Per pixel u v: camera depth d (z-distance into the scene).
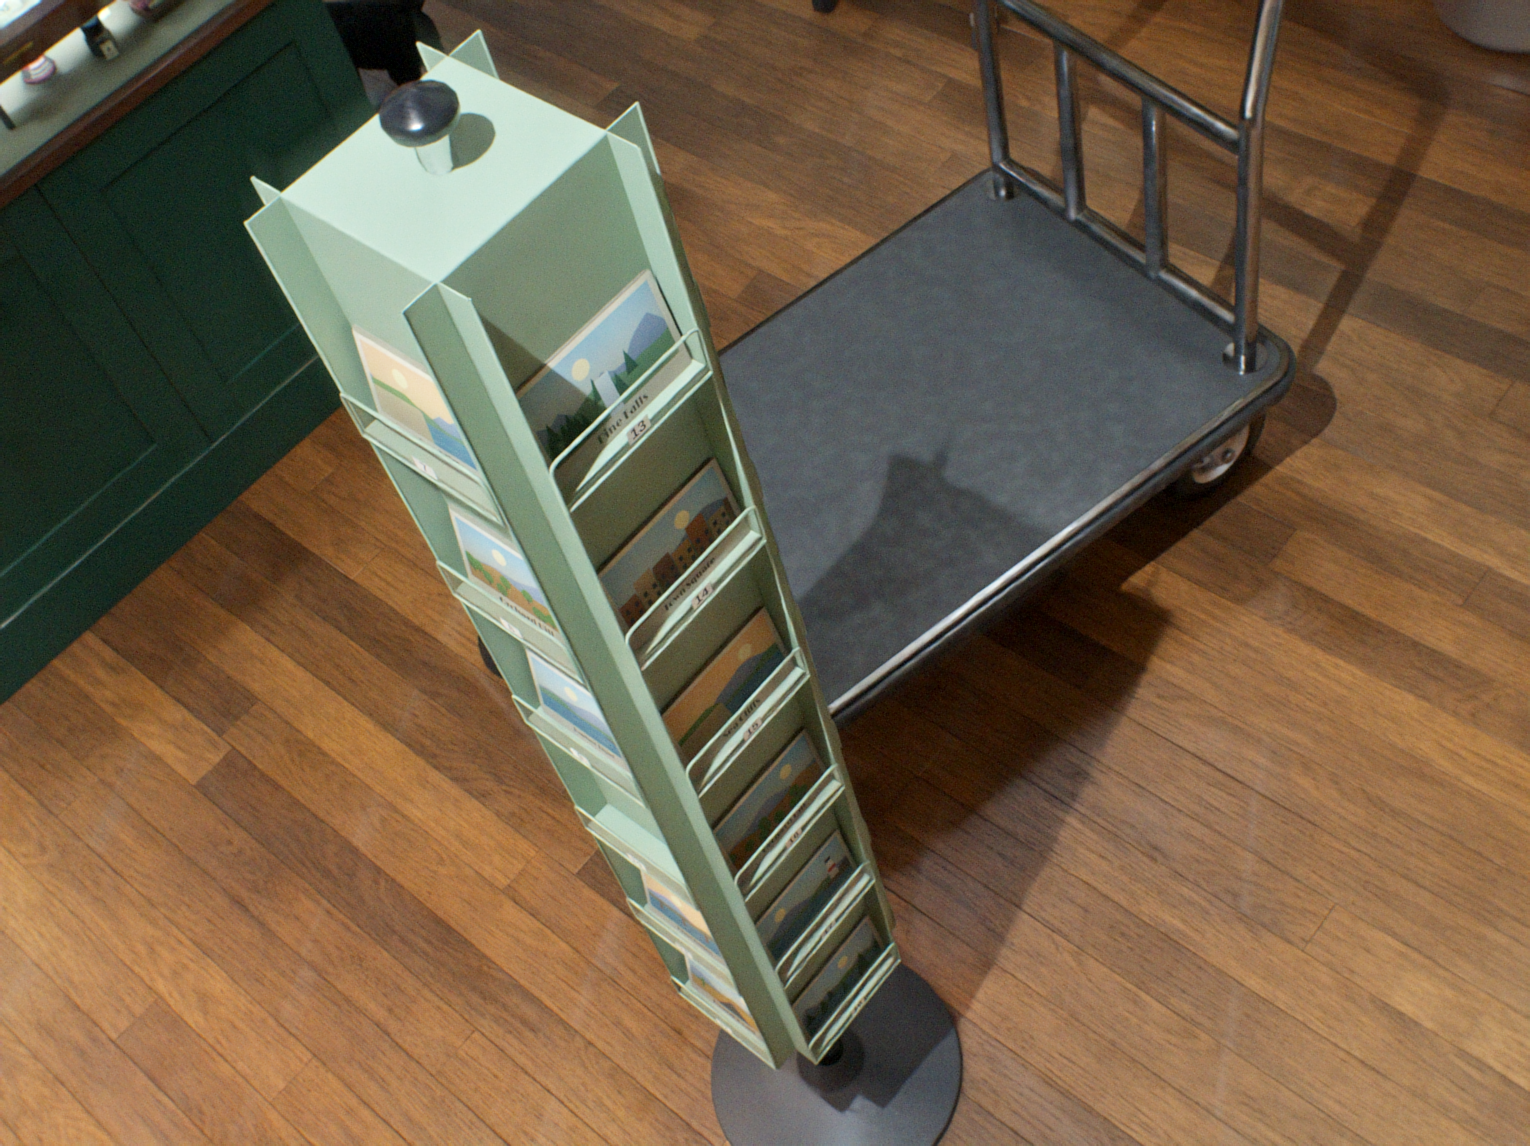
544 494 1.274
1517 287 3.002
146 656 3.092
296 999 2.654
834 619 2.511
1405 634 2.664
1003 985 2.462
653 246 1.244
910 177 3.434
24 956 2.786
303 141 3.049
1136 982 2.431
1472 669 2.610
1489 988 2.343
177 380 3.064
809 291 2.894
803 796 1.784
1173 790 2.585
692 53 3.777
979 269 2.851
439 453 1.258
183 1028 2.662
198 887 2.799
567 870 2.693
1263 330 2.669
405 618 3.035
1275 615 2.723
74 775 2.972
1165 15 3.563
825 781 1.802
